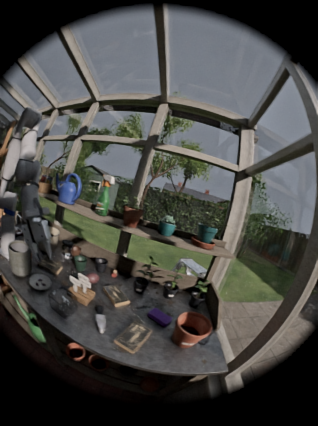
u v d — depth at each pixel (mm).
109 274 700
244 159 765
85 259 666
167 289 604
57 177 758
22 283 302
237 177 774
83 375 302
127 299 507
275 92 367
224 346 344
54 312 281
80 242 808
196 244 608
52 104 890
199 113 850
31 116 313
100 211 697
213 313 472
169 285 669
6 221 366
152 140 839
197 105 790
